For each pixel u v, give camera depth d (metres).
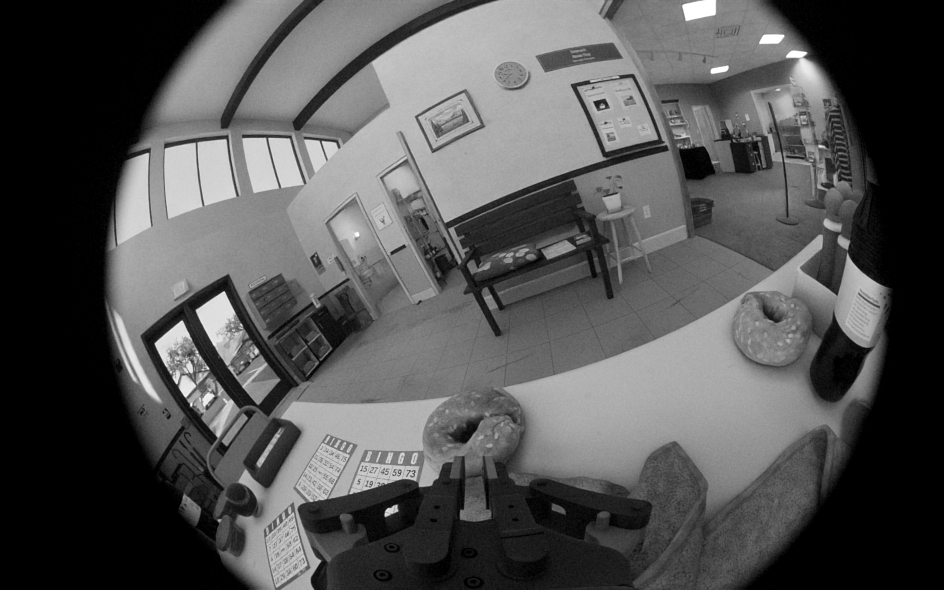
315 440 0.271
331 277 3.517
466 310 2.437
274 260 2.625
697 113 4.166
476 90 1.374
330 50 1.778
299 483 0.168
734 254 1.120
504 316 1.975
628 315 1.278
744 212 1.461
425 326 2.510
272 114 2.207
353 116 4.601
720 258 1.192
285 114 2.550
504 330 1.773
